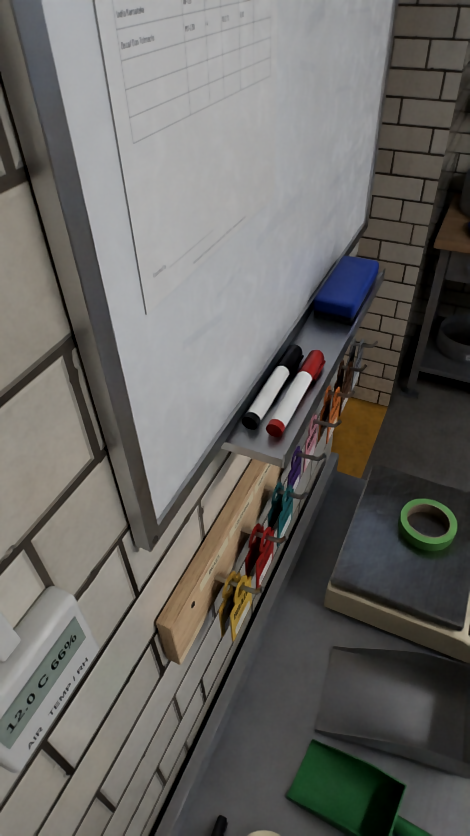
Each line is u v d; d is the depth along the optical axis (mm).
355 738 797
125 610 442
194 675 700
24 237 234
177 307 354
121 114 249
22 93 199
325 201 607
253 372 538
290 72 417
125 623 449
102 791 508
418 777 790
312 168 532
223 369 461
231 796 780
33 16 187
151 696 564
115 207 266
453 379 2864
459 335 2713
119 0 226
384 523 999
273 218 471
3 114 206
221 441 495
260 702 878
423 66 1724
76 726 416
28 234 235
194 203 335
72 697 397
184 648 555
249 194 407
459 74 1696
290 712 865
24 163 222
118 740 510
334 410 828
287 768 805
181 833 748
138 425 350
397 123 1867
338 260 739
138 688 521
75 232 239
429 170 1921
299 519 1131
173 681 622
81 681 403
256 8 337
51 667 313
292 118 447
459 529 983
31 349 257
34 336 257
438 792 774
